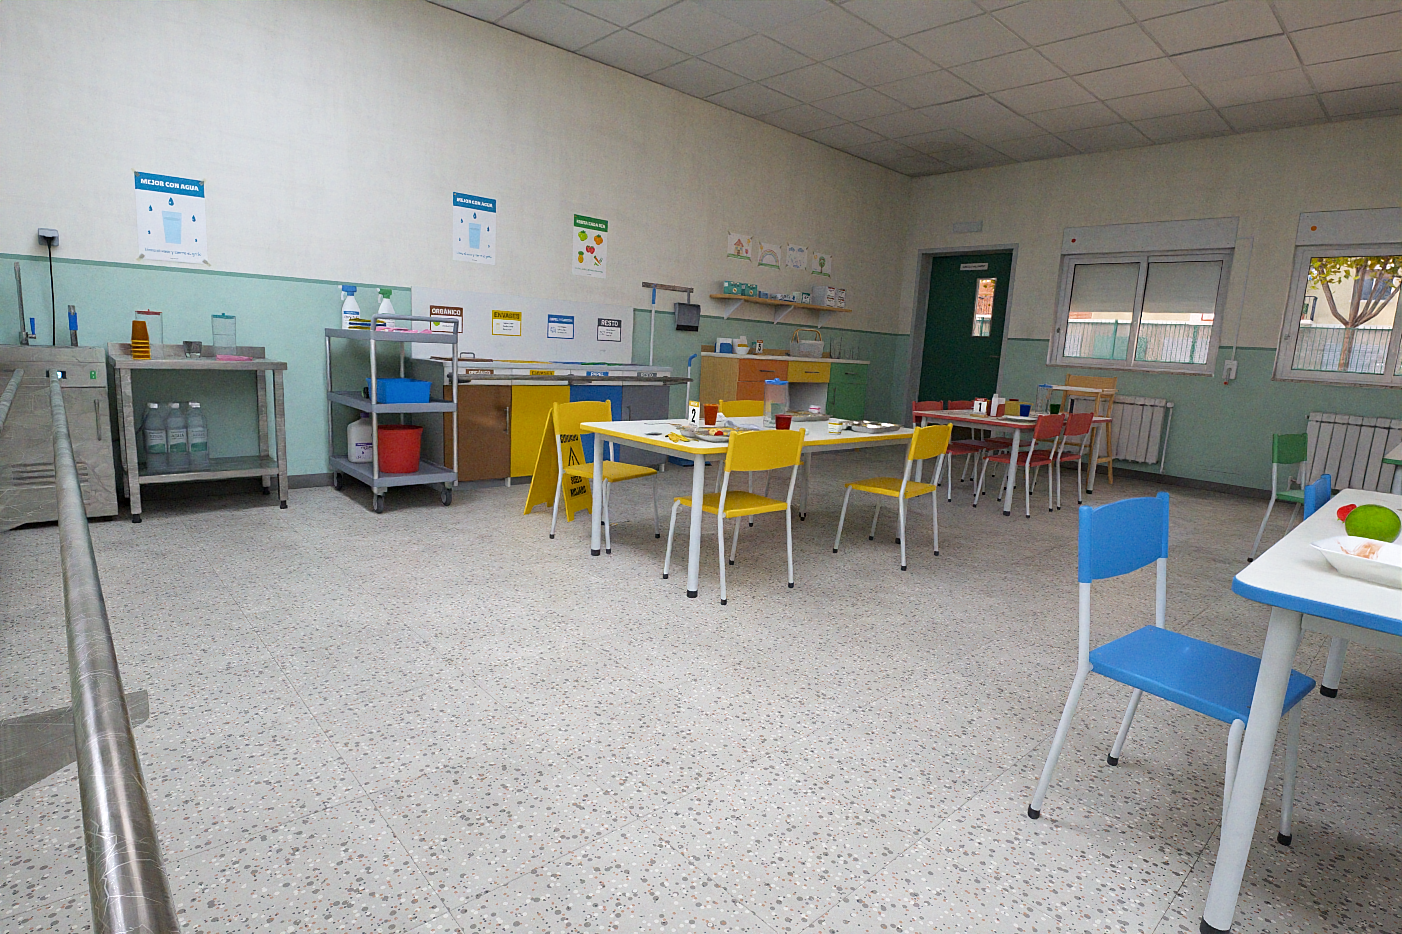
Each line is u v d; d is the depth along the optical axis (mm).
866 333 7733
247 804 1416
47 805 1364
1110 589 3146
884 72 4954
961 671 2233
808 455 4131
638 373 5114
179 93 3525
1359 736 1926
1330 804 1605
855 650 2352
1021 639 2519
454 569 2930
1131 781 1672
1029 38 4271
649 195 5549
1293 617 1085
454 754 1639
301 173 3952
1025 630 2606
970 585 3100
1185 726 1947
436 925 1155
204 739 1628
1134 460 6356
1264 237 5598
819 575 3127
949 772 1677
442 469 4076
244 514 3572
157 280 3599
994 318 7495
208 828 1339
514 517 3828
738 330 6437
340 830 1362
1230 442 5882
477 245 4701
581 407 3493
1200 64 4414
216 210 3717
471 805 1463
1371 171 5089
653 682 2051
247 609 2390
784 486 5136
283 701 1820
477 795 1497
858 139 6559
